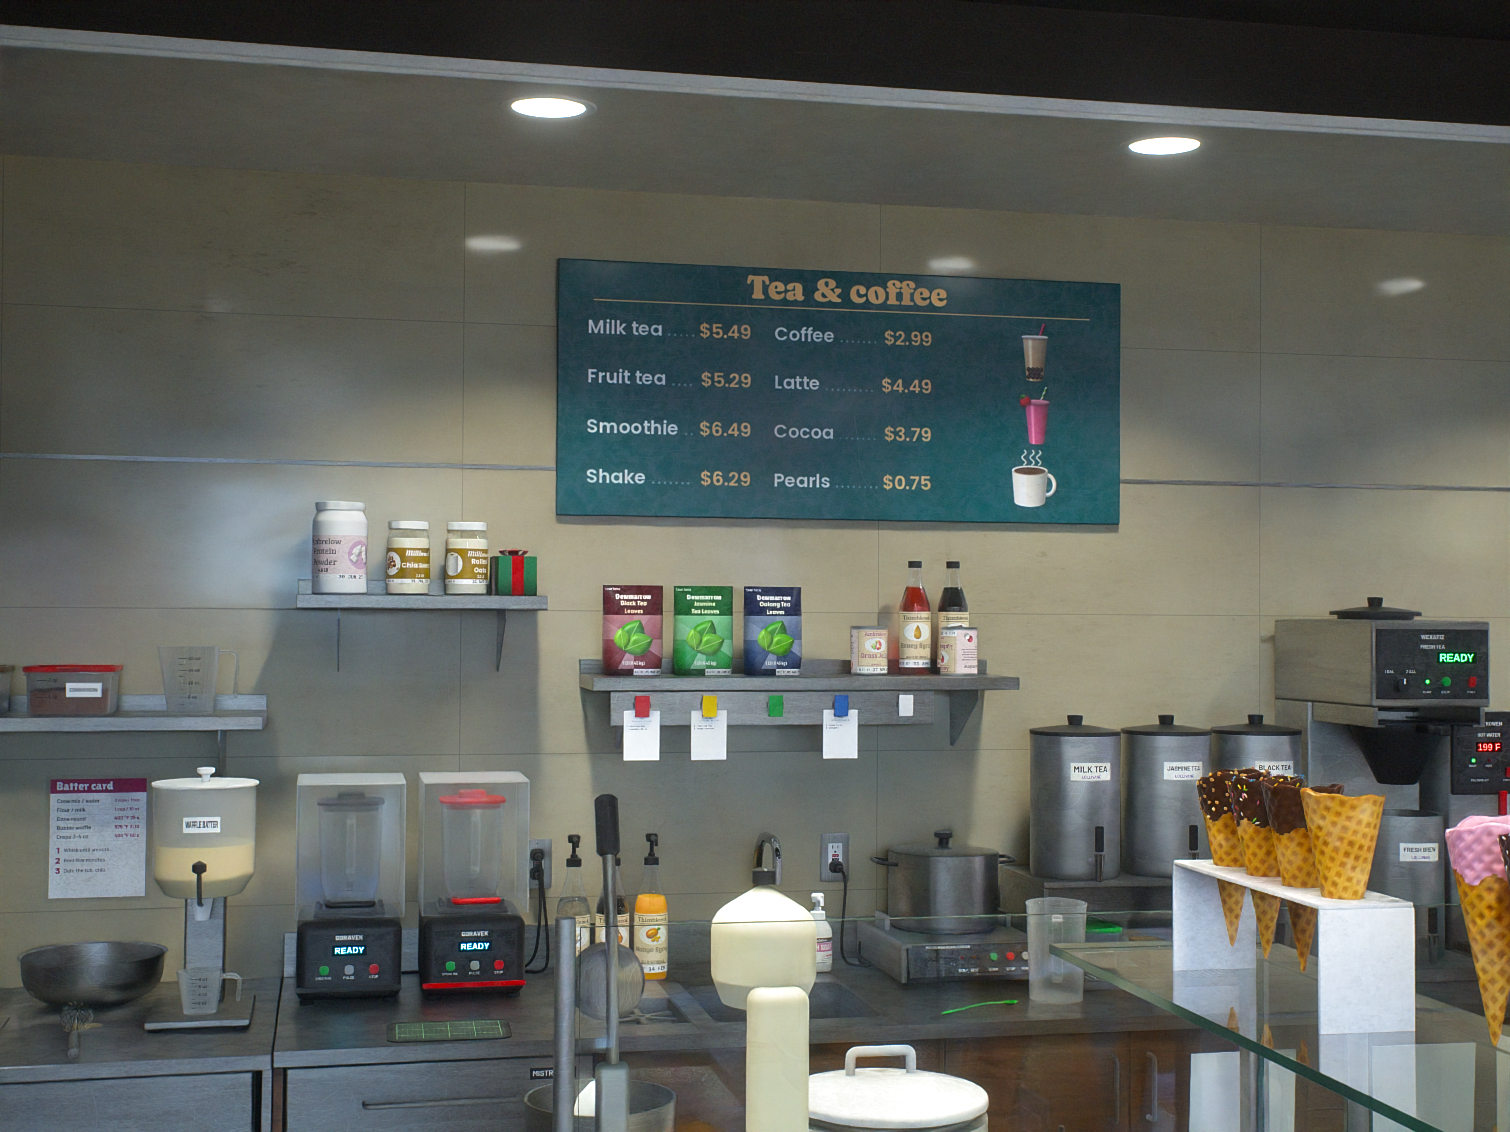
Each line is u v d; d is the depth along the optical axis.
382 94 3.744
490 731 4.487
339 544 4.266
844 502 4.658
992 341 4.746
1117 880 4.477
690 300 4.586
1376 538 4.981
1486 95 4.026
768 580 4.636
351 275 4.440
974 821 4.735
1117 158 4.226
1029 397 4.764
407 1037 3.754
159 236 4.352
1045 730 4.519
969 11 3.788
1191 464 4.876
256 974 4.366
